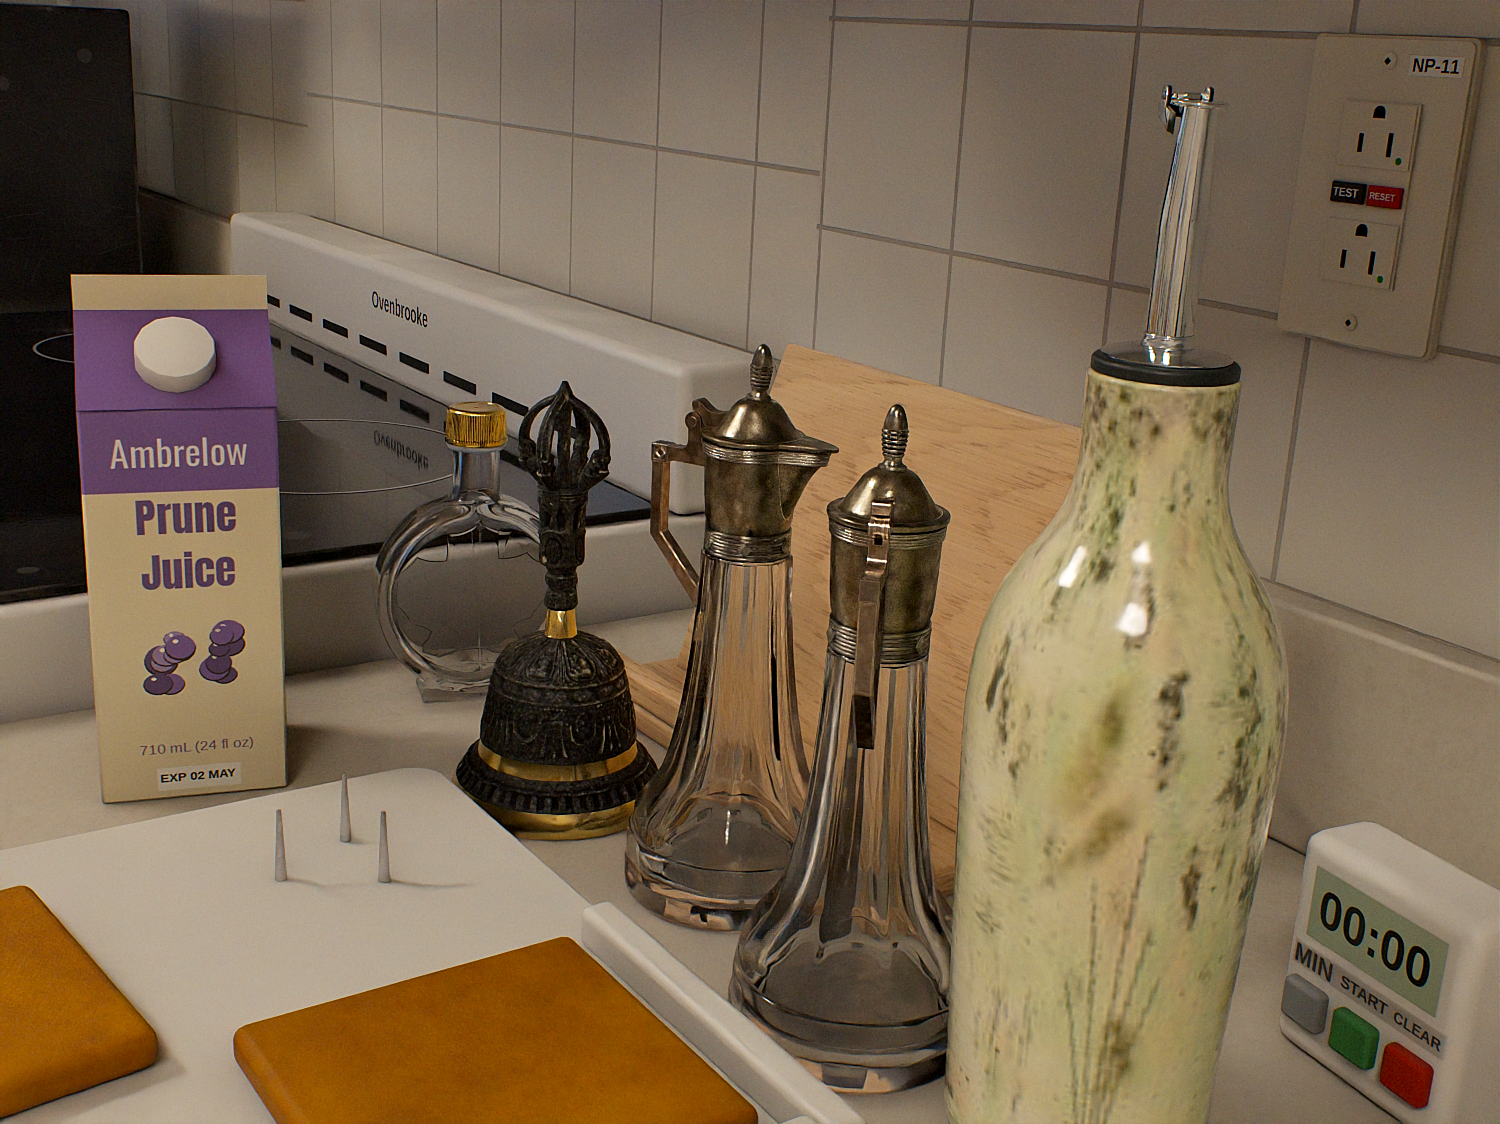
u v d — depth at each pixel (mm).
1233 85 689
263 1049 467
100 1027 473
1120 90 739
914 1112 511
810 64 917
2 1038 466
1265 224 685
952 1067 488
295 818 628
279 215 1500
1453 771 626
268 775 698
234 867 590
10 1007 480
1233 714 424
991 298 822
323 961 534
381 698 800
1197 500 428
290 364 1269
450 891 581
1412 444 642
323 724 768
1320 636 668
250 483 662
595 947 542
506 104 1212
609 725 680
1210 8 694
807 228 937
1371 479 659
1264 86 677
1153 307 429
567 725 671
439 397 1181
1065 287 781
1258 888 660
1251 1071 540
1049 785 433
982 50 807
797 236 946
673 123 1036
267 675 686
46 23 1573
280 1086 452
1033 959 449
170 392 647
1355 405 660
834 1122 445
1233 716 425
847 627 504
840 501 508
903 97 858
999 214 811
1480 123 603
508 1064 466
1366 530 663
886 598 495
